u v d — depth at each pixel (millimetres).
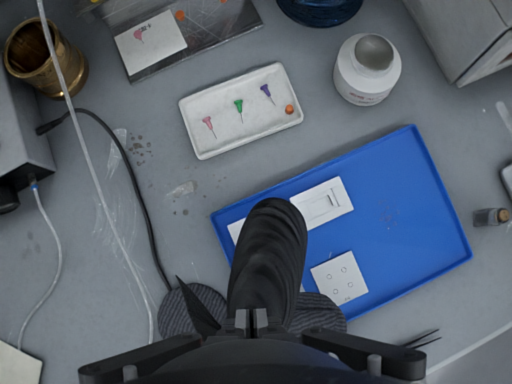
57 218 525
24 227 526
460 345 473
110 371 144
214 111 525
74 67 511
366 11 533
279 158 516
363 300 485
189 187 518
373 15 531
